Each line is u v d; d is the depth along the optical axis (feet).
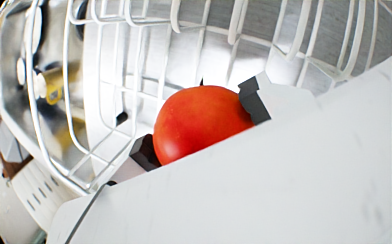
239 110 0.301
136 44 0.680
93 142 0.992
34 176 5.591
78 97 1.756
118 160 0.985
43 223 4.776
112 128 0.775
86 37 0.723
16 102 1.777
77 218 0.223
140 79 0.739
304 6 0.232
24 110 1.703
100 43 0.632
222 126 0.281
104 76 0.782
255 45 0.575
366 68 0.421
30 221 6.994
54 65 1.694
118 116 0.789
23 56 1.816
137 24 0.362
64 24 1.436
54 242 0.213
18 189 4.564
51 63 1.699
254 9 0.525
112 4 0.628
